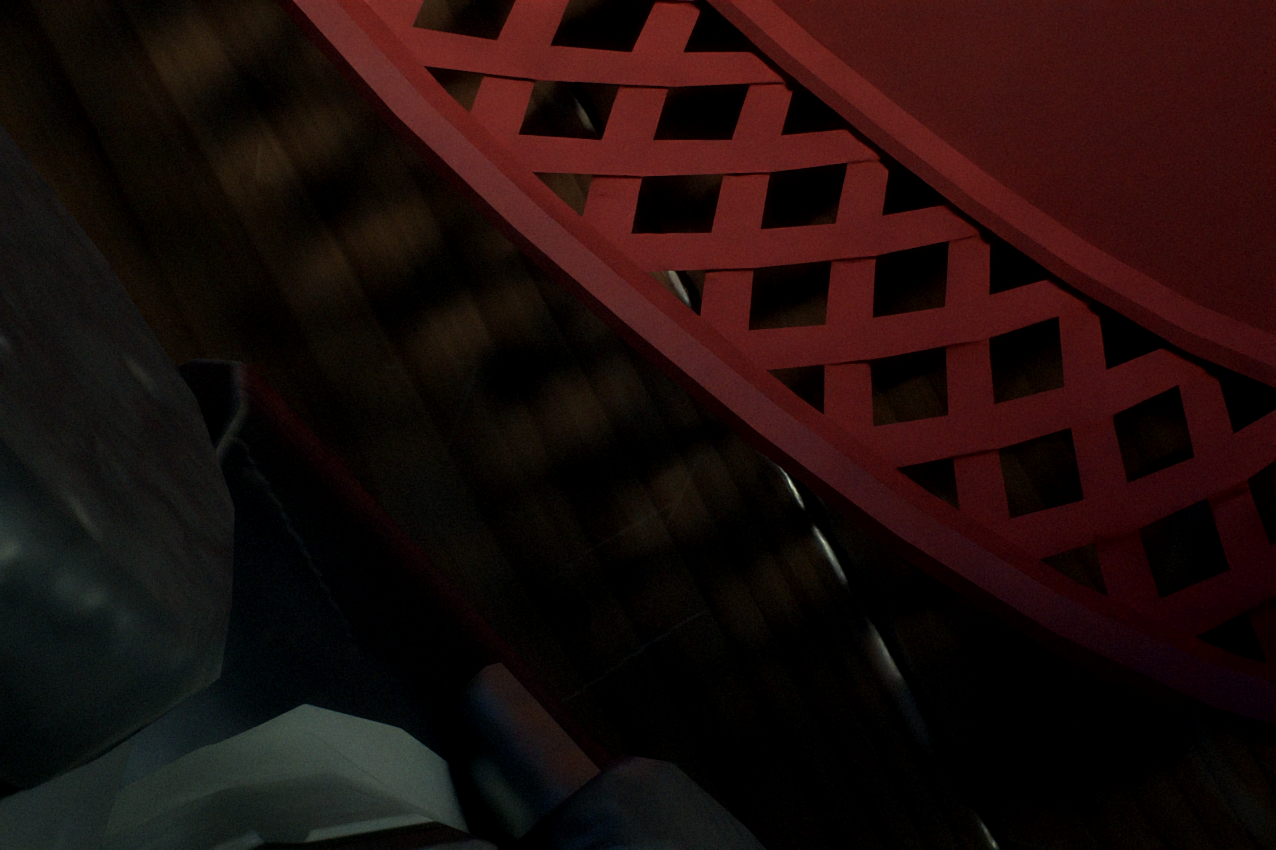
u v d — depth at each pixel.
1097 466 0.323
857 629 0.379
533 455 0.401
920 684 0.376
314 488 0.050
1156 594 0.309
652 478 0.391
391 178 0.402
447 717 0.050
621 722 0.406
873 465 0.316
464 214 0.396
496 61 0.343
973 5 0.338
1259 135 0.323
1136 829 0.363
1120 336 0.345
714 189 0.371
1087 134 0.335
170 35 0.417
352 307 0.412
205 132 0.419
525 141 0.337
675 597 0.394
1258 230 0.326
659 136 0.374
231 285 0.425
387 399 0.414
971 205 0.342
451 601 0.053
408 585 0.051
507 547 0.409
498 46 0.345
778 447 0.318
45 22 0.431
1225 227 0.328
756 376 0.322
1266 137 0.323
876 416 0.367
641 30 0.371
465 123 0.335
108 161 0.432
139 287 0.435
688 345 0.323
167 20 0.417
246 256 0.421
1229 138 0.325
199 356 0.433
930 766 0.379
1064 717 0.364
